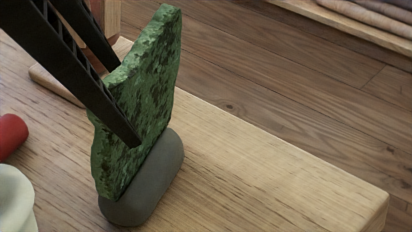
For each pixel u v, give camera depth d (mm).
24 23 276
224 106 1770
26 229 265
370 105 1757
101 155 355
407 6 1911
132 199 391
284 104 1769
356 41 1918
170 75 399
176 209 414
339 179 429
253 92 1809
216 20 2069
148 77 368
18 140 446
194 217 409
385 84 1819
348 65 1885
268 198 418
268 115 1739
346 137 1671
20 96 498
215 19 2073
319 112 1743
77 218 411
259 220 406
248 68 1887
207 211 412
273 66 1891
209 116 476
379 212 414
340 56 1917
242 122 471
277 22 2052
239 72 1875
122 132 330
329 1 1919
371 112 1737
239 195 421
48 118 479
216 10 2110
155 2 2154
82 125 473
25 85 508
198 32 2024
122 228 404
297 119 1724
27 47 284
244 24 2049
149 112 388
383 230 1454
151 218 409
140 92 366
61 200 422
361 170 1586
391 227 1459
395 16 1877
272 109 1756
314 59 1910
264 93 1805
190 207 415
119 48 522
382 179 1563
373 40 1850
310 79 1843
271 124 1713
